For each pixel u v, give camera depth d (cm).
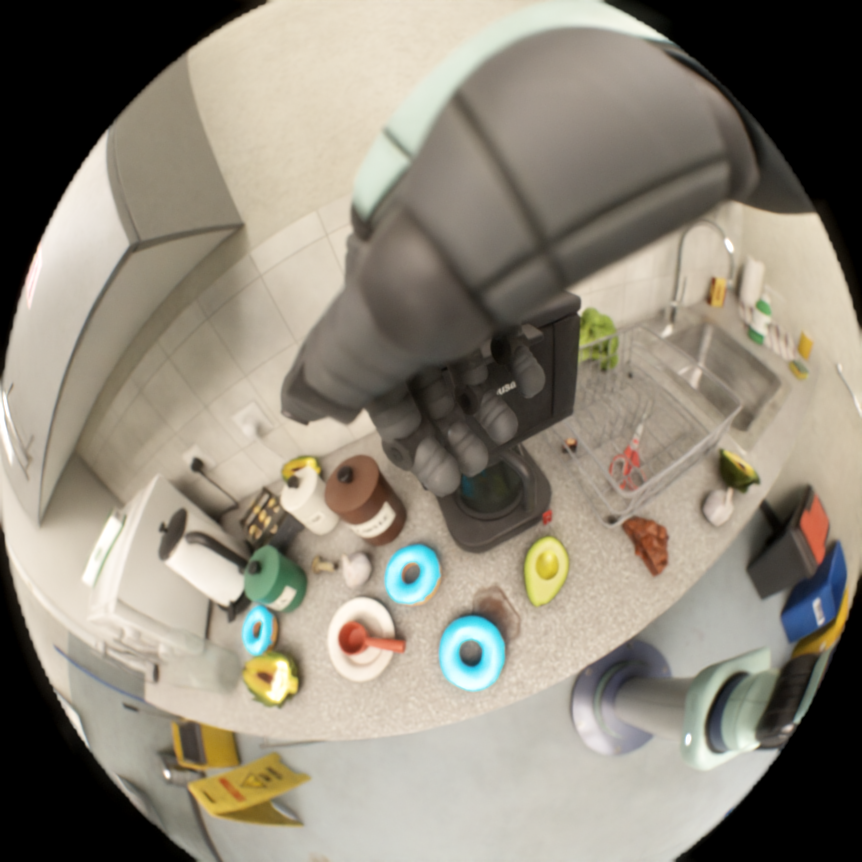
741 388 53.0
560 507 42.5
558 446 50.1
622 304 62.7
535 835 40.5
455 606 38.0
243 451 61.2
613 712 60.2
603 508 39.7
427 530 47.7
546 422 26.8
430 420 10.0
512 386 22.2
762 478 27.6
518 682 28.5
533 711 80.0
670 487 36.7
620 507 38.6
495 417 10.5
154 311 32.4
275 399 55.7
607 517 38.5
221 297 37.7
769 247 32.0
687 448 39.3
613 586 31.9
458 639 32.0
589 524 39.0
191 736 63.5
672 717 28.4
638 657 74.4
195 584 38.2
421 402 9.8
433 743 81.0
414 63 19.5
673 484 34.8
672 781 31.1
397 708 30.0
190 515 39.8
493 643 30.2
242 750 80.4
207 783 34.6
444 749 78.4
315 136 25.9
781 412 30.7
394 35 13.7
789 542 40.2
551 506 43.2
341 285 45.2
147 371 38.0
